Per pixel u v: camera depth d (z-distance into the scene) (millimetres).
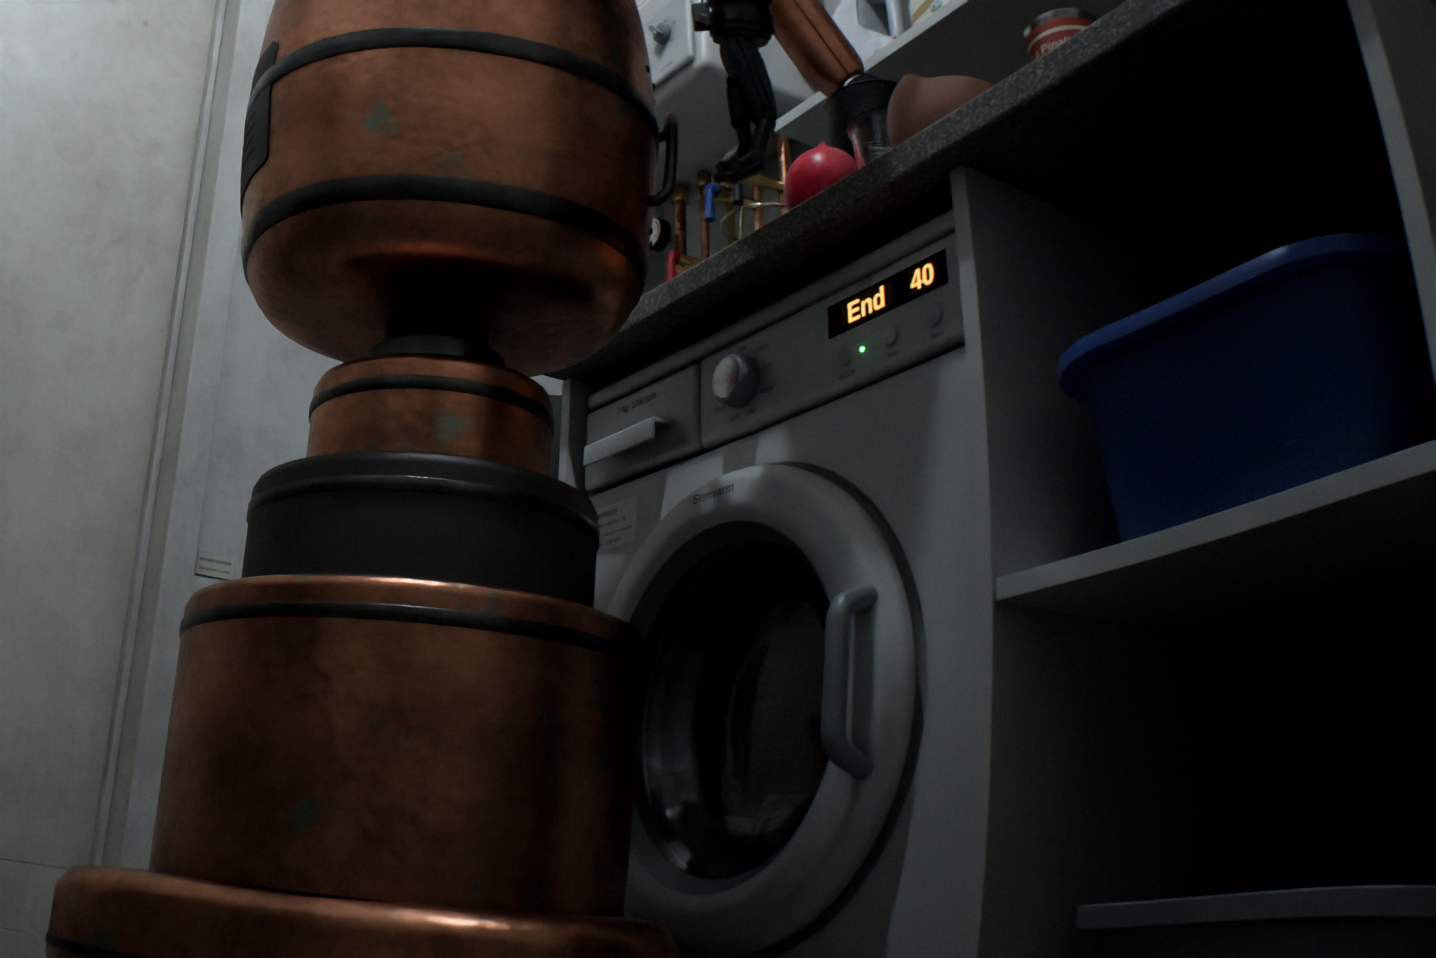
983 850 866
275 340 2239
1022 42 1588
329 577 1040
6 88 2354
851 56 1561
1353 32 791
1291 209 1021
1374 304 703
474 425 1152
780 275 1315
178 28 2496
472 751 966
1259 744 1001
